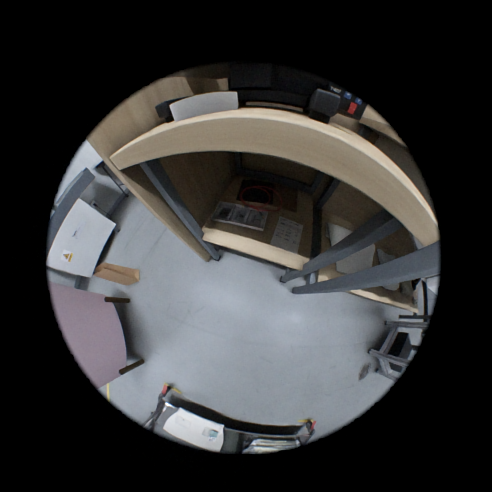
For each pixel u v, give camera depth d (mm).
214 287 706
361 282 194
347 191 472
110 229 783
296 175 552
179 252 794
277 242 451
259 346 575
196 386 460
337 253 217
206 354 556
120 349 349
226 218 492
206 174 412
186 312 650
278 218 492
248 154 524
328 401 345
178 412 280
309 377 464
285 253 435
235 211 505
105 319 353
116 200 1055
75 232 395
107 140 61
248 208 507
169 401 377
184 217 319
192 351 560
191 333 603
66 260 335
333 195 550
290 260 425
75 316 175
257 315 643
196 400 410
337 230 527
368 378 344
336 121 195
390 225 87
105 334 301
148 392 381
